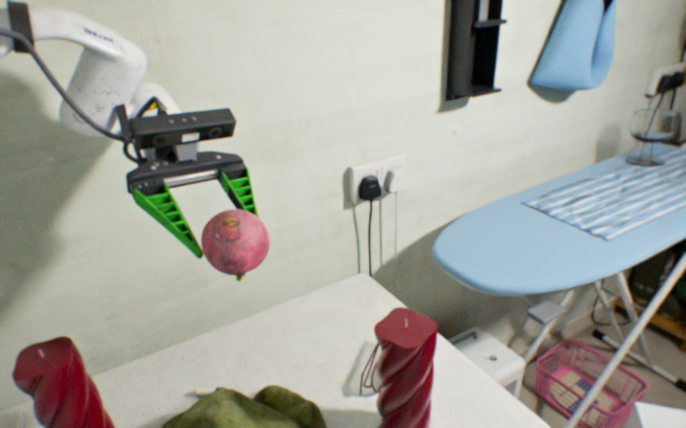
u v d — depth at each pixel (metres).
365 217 1.082
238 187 0.576
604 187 1.215
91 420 0.576
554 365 1.801
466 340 1.334
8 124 0.658
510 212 1.133
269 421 0.591
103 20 0.664
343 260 1.103
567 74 1.119
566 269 0.900
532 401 1.657
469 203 1.251
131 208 0.799
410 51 0.952
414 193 1.130
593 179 1.268
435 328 0.526
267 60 0.810
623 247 0.954
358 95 0.934
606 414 1.429
